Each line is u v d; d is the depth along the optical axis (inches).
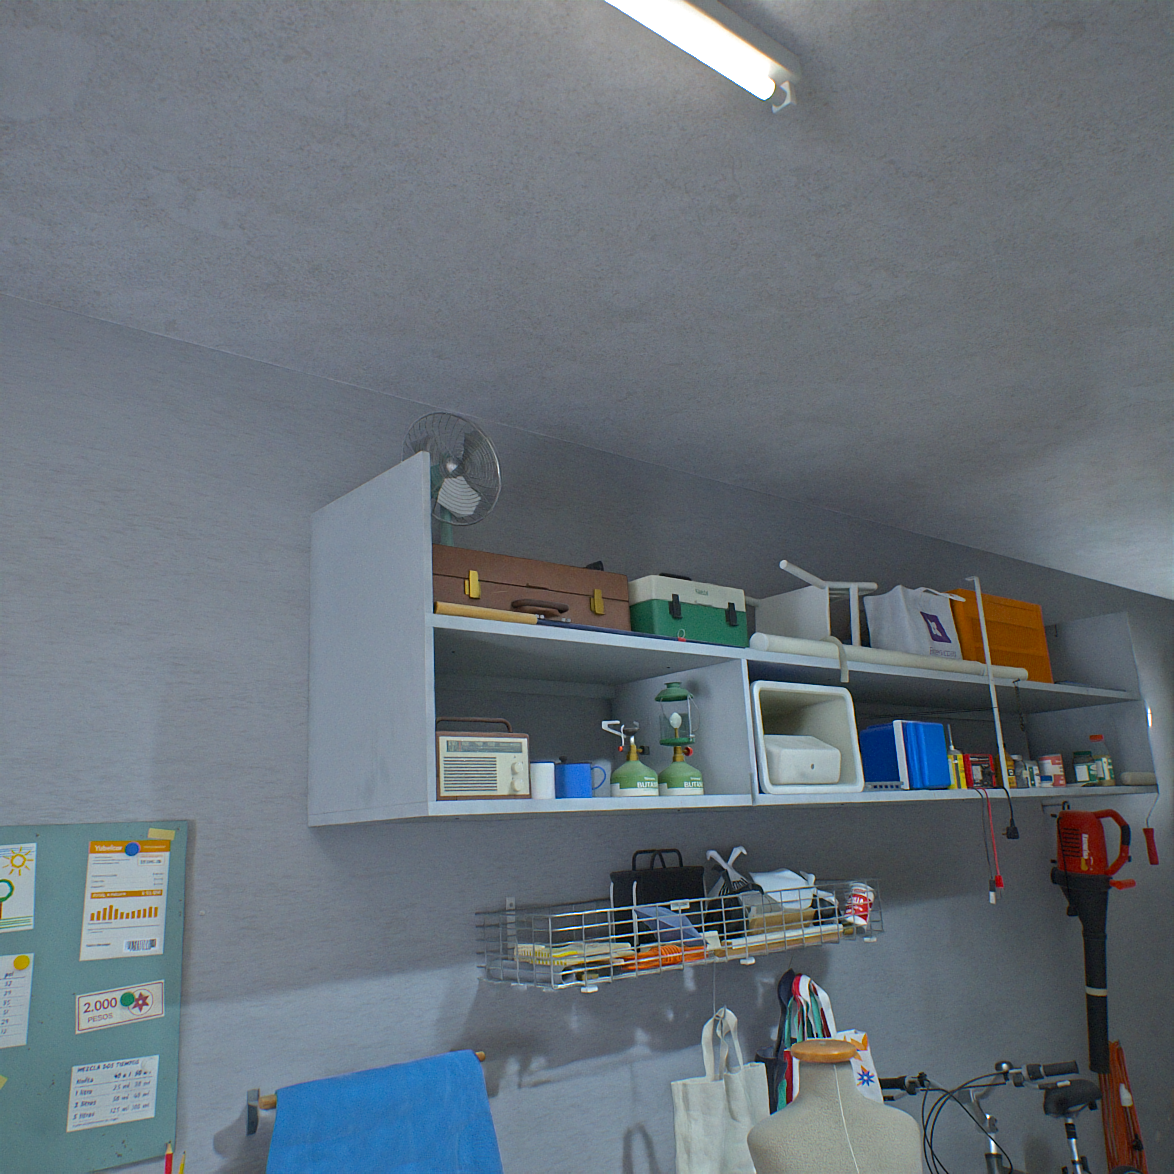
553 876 103.92
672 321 91.87
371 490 86.55
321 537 92.59
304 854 87.71
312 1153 78.52
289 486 94.20
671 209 75.38
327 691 88.32
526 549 110.81
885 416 116.01
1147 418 120.85
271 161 67.81
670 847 115.06
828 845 132.92
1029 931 159.90
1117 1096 161.33
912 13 58.30
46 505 80.32
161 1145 75.51
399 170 69.40
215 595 87.52
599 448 120.92
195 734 83.95
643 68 61.37
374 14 56.33
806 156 70.24
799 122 66.81
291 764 88.67
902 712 148.65
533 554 111.29
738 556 133.66
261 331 89.71
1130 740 159.70
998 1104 144.85
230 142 65.79
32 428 80.87
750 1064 101.45
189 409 89.58
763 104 64.97
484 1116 88.26
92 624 80.64
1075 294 90.97
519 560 90.70
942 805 151.81
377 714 81.53
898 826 143.64
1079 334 98.63
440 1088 86.18
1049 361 104.17
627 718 111.63
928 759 118.05
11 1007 71.33
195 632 85.74
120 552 83.20
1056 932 165.08
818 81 63.23
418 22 57.04
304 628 92.16
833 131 67.86
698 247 80.47
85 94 61.03
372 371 98.34
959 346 99.78
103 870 76.91
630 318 90.94
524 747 83.47
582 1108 100.25
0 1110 69.69
